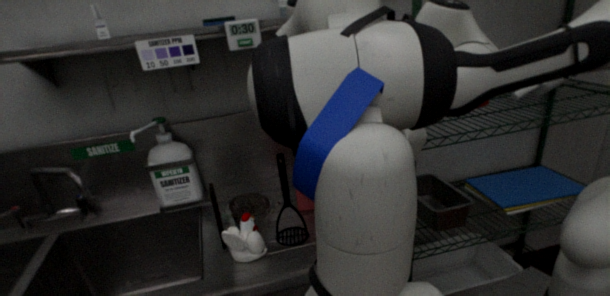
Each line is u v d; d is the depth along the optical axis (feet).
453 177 5.954
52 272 3.946
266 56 1.215
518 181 5.482
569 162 6.438
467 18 2.110
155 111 4.403
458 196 4.929
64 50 3.240
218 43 4.246
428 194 5.595
